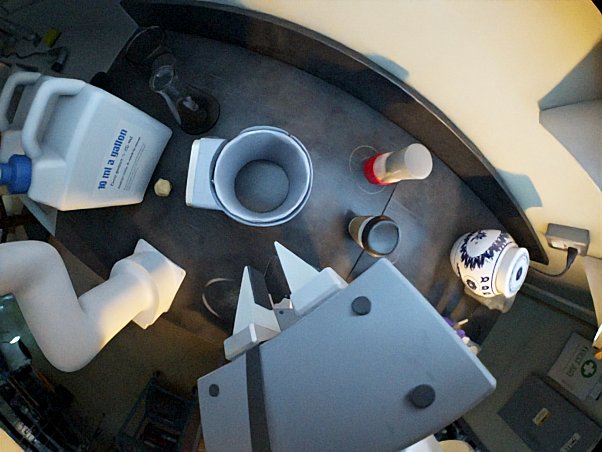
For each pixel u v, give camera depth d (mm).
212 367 1427
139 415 1532
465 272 341
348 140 360
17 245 76
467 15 91
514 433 403
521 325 885
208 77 316
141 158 271
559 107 86
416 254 410
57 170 130
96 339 155
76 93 121
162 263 344
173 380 1434
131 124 208
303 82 335
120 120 184
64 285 133
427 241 408
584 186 117
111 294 214
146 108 313
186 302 384
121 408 1502
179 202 352
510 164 247
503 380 776
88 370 1368
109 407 1498
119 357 1357
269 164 356
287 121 346
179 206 353
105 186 216
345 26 200
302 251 386
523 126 161
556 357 474
